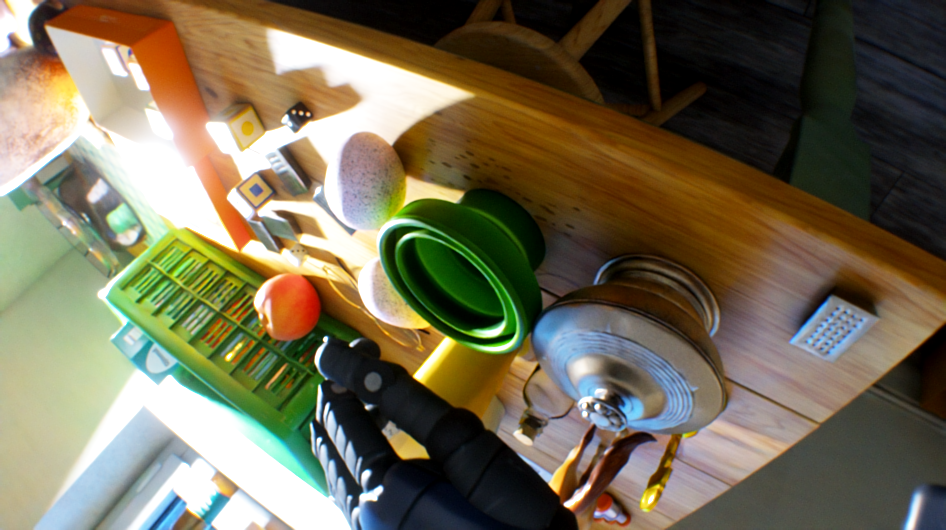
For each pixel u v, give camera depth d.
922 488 0.079
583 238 0.356
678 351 0.277
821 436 1.001
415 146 0.383
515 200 0.366
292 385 0.643
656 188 0.296
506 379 0.562
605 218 0.333
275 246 0.621
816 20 0.546
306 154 0.467
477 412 0.426
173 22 0.435
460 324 0.394
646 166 0.289
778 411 0.365
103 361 1.071
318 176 0.482
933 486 0.077
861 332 0.264
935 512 0.075
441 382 0.420
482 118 0.330
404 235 0.352
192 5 0.403
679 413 0.306
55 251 1.226
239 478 0.900
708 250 0.305
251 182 0.531
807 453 0.979
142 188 0.803
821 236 0.255
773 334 0.319
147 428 1.054
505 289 0.315
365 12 1.287
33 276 1.189
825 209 0.266
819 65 0.452
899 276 0.241
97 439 0.960
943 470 0.935
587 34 0.648
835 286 0.269
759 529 0.890
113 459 0.987
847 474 0.946
